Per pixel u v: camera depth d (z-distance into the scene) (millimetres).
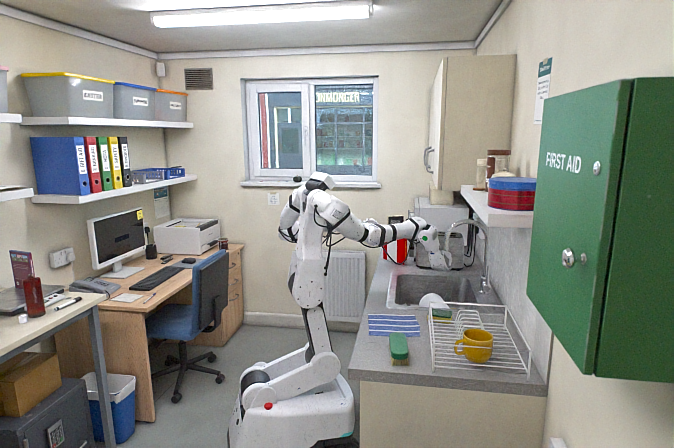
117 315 2379
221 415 2569
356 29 2689
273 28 2655
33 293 1791
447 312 1751
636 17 844
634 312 651
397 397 1388
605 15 983
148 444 2331
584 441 1027
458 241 2348
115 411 2267
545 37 1434
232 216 3620
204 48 3263
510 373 1363
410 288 2333
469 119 1922
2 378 1810
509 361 1434
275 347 3386
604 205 629
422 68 3129
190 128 3518
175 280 2750
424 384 1363
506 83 1866
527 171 1606
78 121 2269
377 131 3378
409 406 1388
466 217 2826
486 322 1731
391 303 1923
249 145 3574
